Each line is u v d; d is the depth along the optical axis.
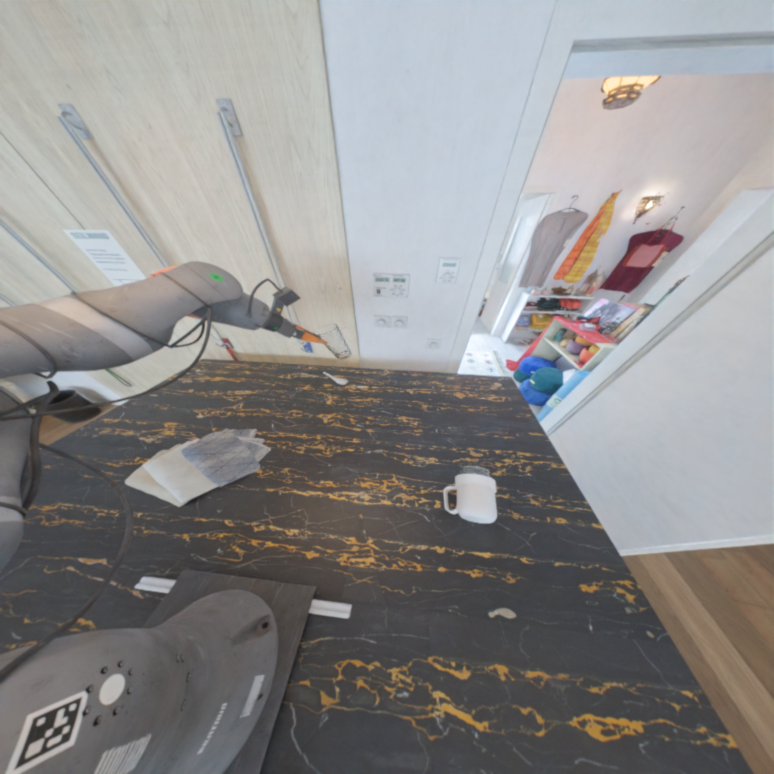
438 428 0.862
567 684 0.374
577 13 0.499
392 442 0.801
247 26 0.545
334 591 0.467
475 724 0.342
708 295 0.915
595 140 2.034
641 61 0.567
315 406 0.962
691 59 0.559
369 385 1.100
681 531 0.906
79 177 0.807
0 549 0.206
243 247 0.935
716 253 0.896
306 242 0.897
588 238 2.566
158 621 0.413
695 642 0.930
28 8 0.555
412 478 0.685
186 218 0.873
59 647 0.180
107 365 0.354
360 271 0.986
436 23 0.531
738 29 0.495
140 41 0.576
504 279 3.489
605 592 0.471
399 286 0.999
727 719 0.782
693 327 0.943
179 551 0.522
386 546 0.535
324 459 0.738
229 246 0.937
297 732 0.335
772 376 0.724
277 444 0.788
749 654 0.905
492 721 0.344
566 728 0.340
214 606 0.385
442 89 0.601
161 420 0.880
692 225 2.415
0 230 0.978
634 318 1.576
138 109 0.666
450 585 0.477
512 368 2.812
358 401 0.994
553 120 1.972
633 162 2.113
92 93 0.651
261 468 0.707
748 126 1.897
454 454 0.761
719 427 0.831
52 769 0.137
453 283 0.966
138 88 0.636
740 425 0.780
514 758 0.320
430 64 0.573
